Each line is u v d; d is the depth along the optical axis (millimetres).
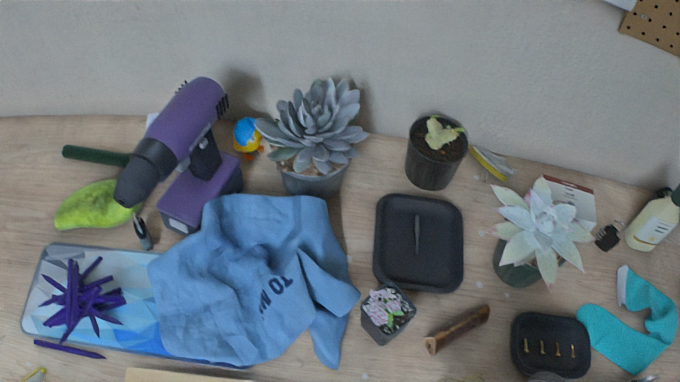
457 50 630
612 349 660
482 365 670
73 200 747
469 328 666
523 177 779
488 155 768
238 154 817
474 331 688
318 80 707
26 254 773
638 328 671
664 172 713
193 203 704
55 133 864
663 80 544
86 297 676
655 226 648
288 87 763
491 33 587
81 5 645
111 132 853
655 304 679
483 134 771
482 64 641
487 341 682
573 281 706
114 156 797
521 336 677
